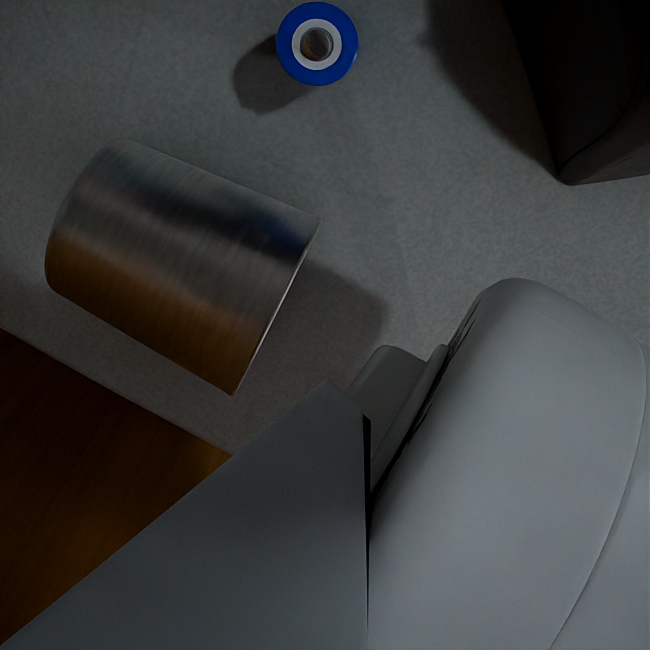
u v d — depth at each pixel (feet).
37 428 0.941
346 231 0.570
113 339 0.636
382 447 0.213
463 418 0.175
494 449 0.169
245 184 0.556
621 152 0.438
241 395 0.657
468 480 0.166
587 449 0.172
